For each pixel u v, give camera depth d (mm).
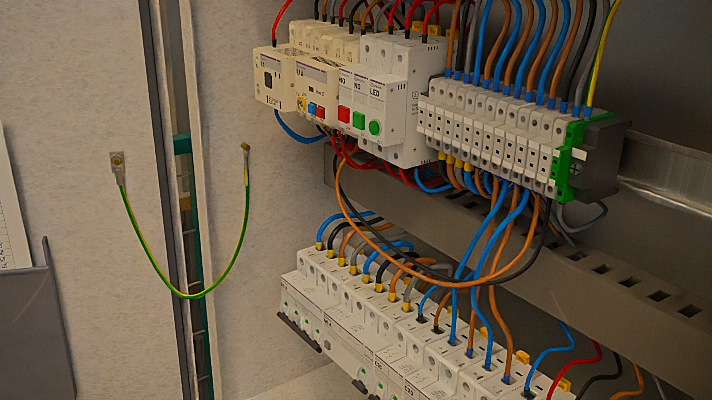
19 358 661
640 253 447
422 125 458
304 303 619
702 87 389
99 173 619
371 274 609
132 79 592
